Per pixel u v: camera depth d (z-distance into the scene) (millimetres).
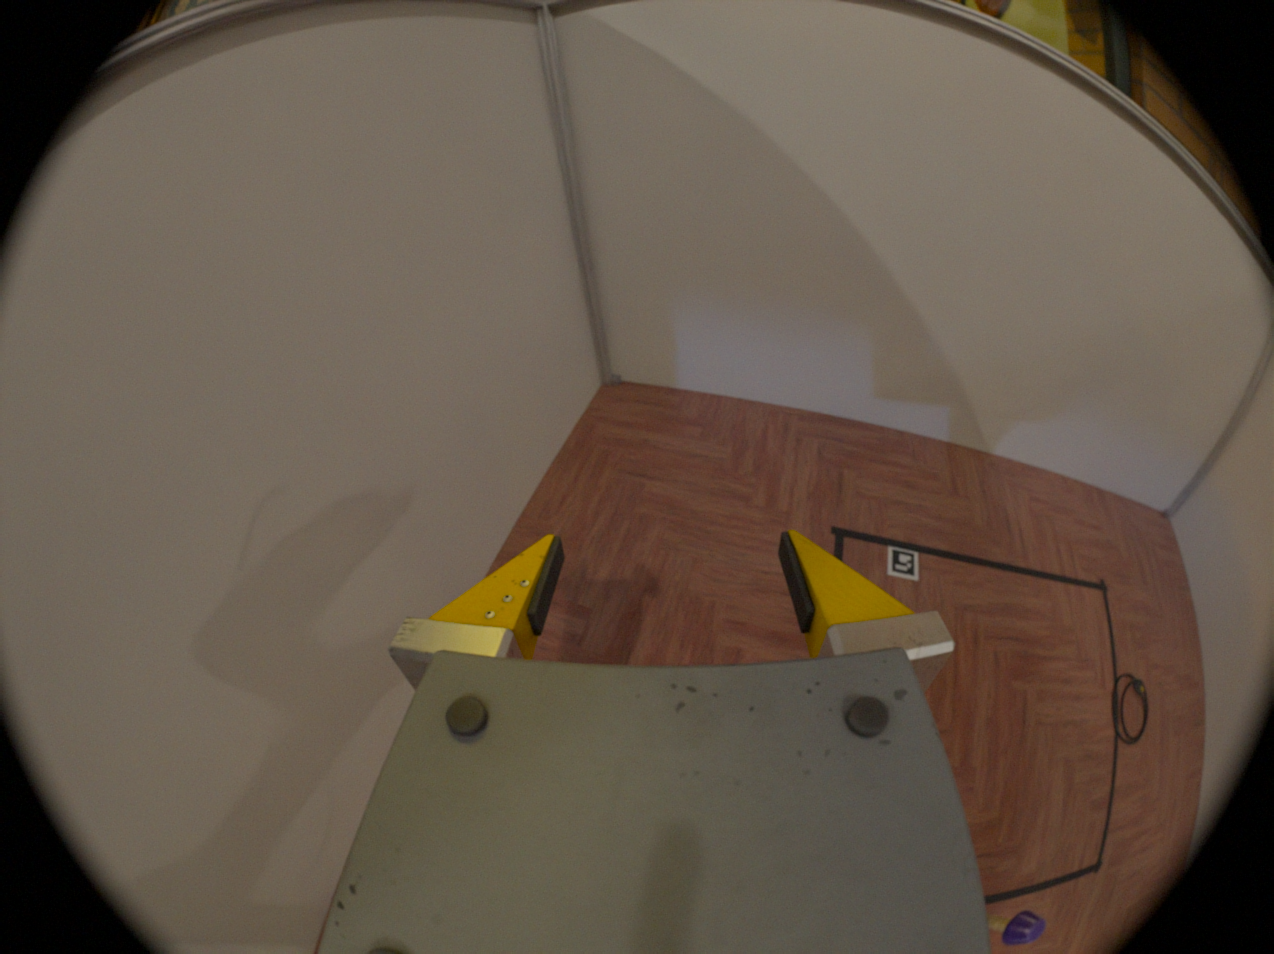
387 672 421
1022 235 350
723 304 671
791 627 509
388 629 421
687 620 535
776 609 529
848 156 404
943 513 583
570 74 417
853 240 499
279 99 136
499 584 98
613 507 670
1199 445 274
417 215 336
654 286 688
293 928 162
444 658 59
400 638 77
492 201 432
